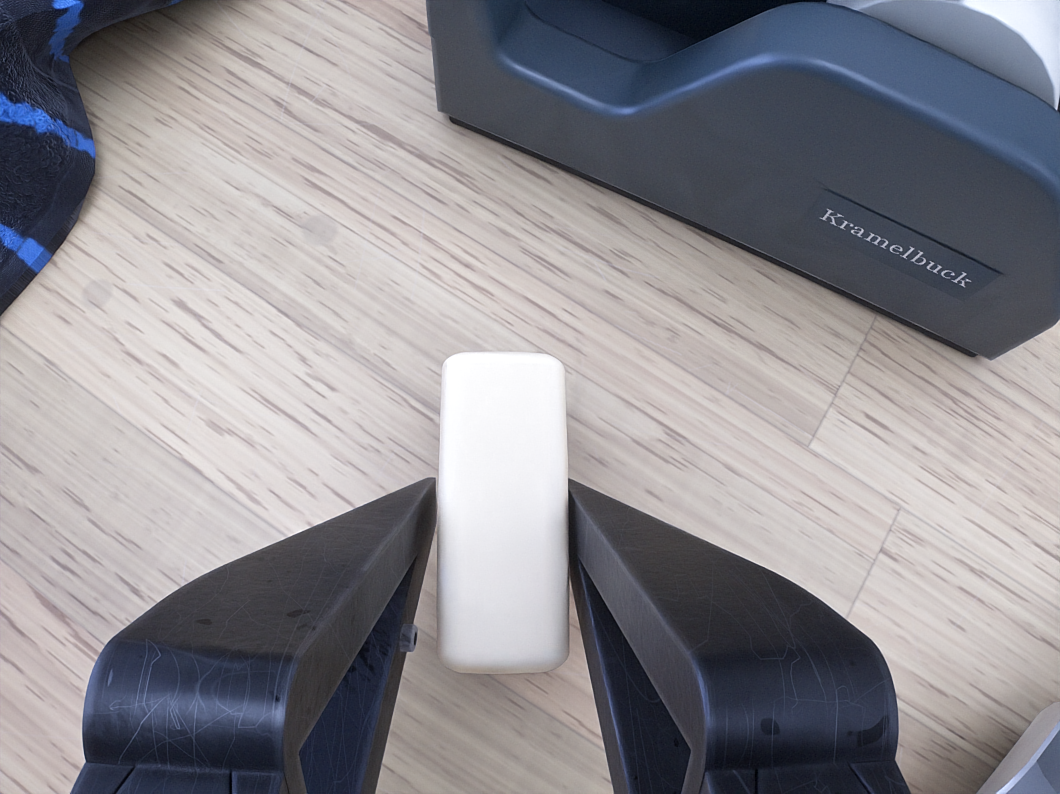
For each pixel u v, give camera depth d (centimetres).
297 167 18.4
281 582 8.8
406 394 17.0
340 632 8.3
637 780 9.9
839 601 16.4
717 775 6.9
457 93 17.4
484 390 13.3
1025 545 17.0
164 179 18.1
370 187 18.4
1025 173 12.3
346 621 8.6
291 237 17.9
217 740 6.6
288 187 18.3
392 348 17.3
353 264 17.8
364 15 19.9
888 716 7.0
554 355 17.5
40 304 17.0
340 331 17.3
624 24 18.4
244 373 16.9
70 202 17.3
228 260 17.6
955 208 13.8
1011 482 17.4
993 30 12.3
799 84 12.9
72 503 15.8
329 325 17.4
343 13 19.9
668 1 17.7
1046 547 17.0
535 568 12.5
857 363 18.0
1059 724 13.7
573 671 15.6
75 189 17.3
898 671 16.0
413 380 17.1
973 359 18.2
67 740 14.5
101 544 15.6
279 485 16.3
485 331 17.6
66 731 14.5
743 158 15.3
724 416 17.4
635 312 18.0
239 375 16.9
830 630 7.7
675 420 17.3
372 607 9.8
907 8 12.7
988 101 12.3
